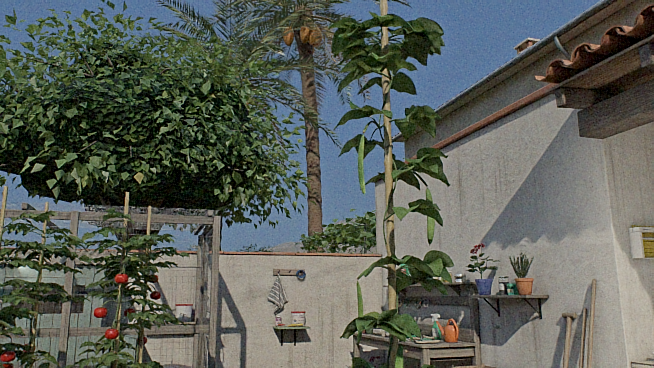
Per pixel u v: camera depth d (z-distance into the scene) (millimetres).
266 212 12310
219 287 6439
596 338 3668
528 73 10783
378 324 1159
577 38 9560
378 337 5630
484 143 5059
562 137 4087
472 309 4973
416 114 1316
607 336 3581
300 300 6703
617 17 8741
